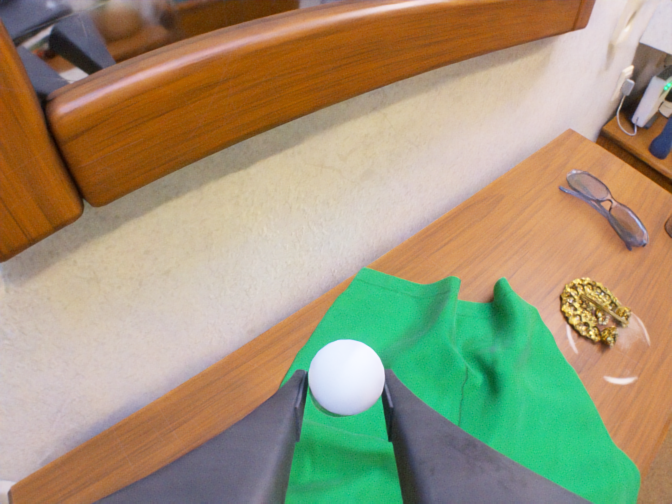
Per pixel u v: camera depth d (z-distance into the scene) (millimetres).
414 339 323
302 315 362
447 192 463
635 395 294
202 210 243
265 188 267
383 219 401
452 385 303
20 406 227
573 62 487
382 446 249
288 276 353
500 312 343
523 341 304
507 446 266
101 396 283
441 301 336
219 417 297
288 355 335
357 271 436
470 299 372
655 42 652
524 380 294
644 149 751
